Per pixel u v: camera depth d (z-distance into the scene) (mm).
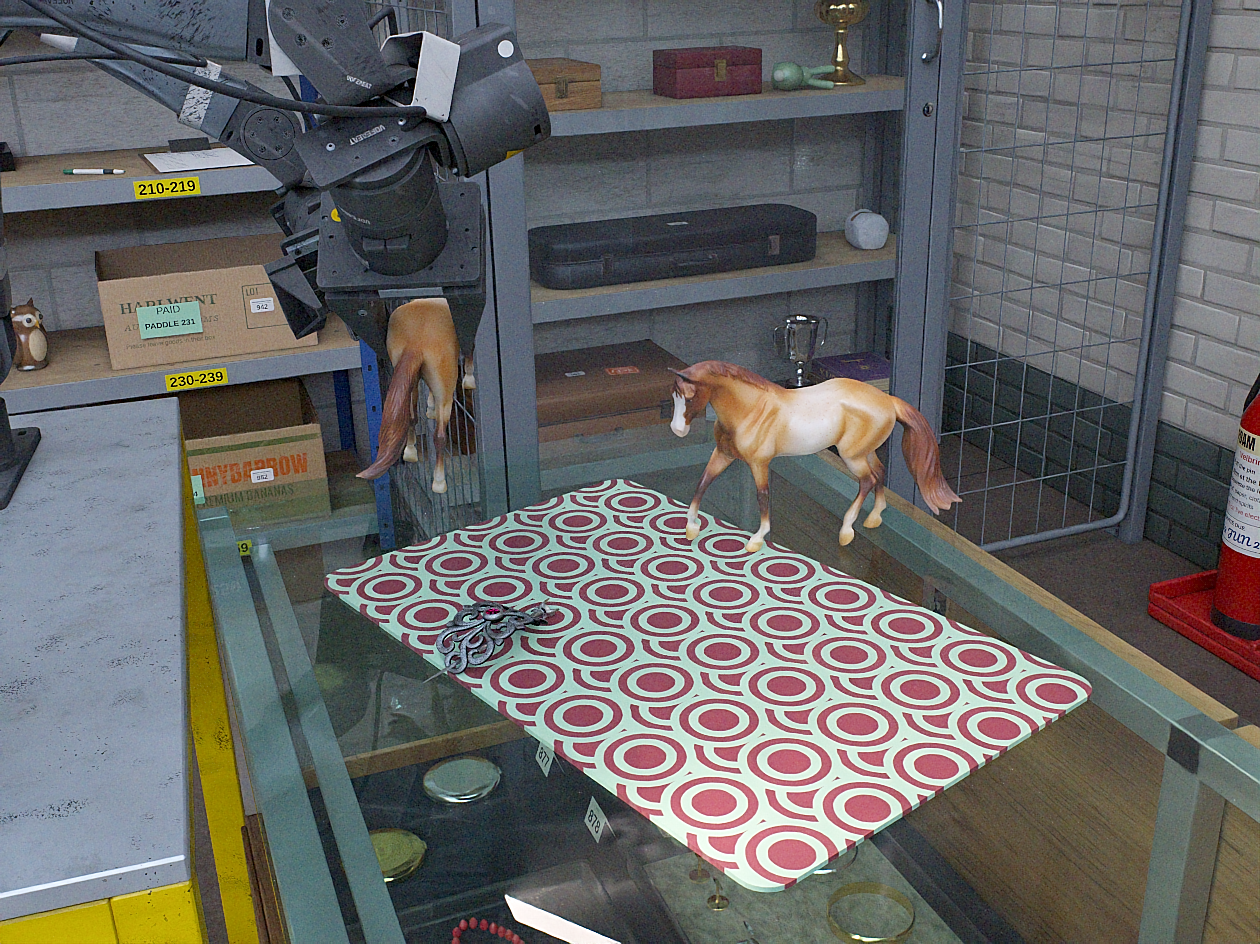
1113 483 3240
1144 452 3048
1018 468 3592
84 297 3228
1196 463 2970
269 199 3311
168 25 672
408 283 818
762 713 780
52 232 3153
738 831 677
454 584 949
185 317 2903
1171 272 2896
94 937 673
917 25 2467
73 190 2687
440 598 929
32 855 674
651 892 1037
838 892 1041
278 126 1126
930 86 2521
